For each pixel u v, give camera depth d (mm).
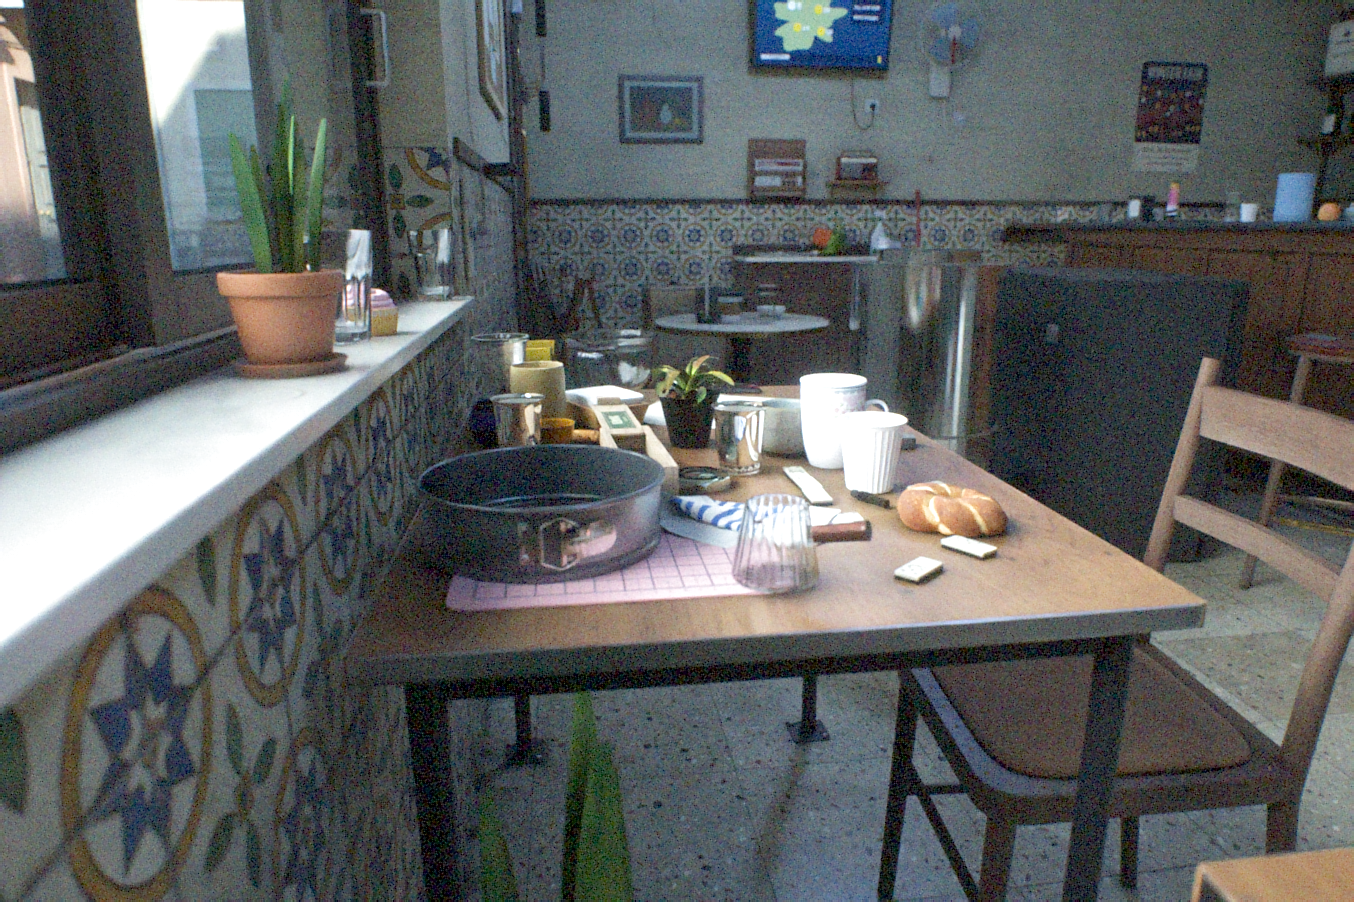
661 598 756
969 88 5603
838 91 5502
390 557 1042
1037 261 5944
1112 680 793
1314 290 3419
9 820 330
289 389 732
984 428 2451
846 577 806
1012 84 5632
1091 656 1257
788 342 5399
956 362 2354
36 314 640
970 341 2350
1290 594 2627
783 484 1099
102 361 733
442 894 753
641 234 5558
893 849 1409
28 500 430
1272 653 2261
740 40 5352
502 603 745
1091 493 2812
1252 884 421
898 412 2412
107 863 397
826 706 2035
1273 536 1102
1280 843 1029
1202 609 746
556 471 997
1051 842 1569
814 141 5558
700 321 2979
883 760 1824
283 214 772
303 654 699
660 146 5443
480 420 1284
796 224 5670
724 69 5381
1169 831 1592
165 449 532
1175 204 4695
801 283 5325
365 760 880
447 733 730
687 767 1805
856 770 1791
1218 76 5796
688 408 1247
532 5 5152
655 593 766
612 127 5378
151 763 444
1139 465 2791
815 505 1010
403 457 1146
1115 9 5600
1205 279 2700
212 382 768
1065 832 1595
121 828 411
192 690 496
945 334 2332
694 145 5468
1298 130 5963
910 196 5723
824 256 5303
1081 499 2817
